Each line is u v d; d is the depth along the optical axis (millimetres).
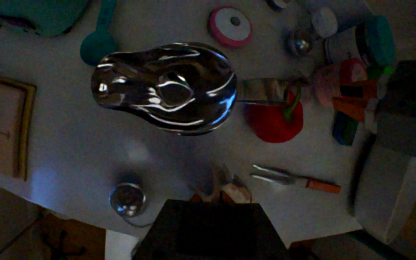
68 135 193
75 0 135
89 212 212
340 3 179
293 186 276
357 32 171
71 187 202
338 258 1247
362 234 1006
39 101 177
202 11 204
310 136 269
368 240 901
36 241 930
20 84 160
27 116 169
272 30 228
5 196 631
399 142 81
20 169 174
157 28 197
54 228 1029
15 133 157
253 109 194
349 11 182
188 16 202
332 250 1368
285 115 178
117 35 188
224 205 89
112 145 207
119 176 214
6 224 629
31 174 186
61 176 197
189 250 71
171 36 202
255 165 247
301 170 275
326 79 219
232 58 222
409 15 125
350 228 383
